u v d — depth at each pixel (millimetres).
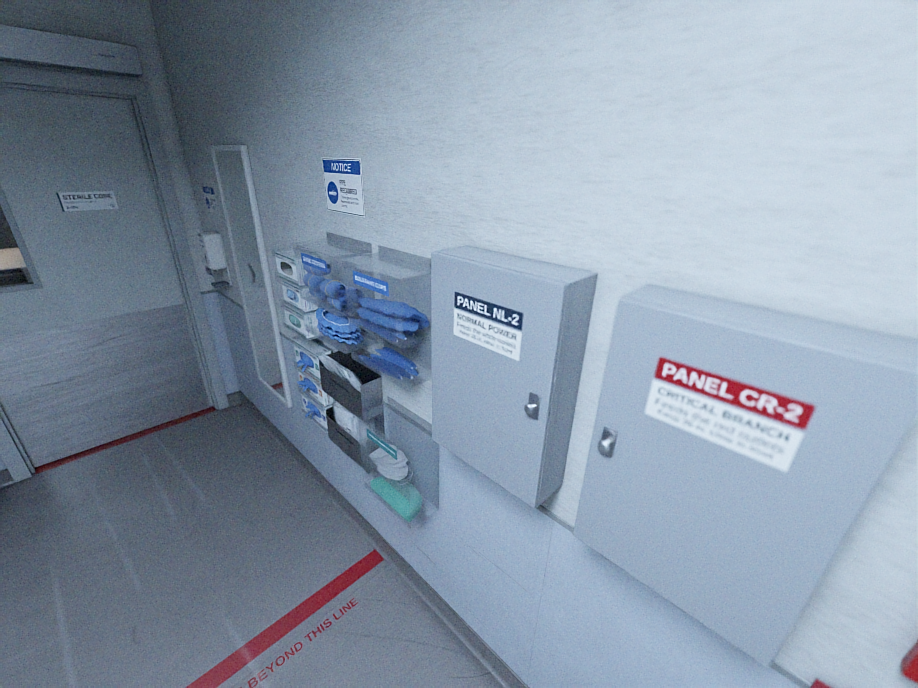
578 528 885
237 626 1704
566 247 856
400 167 1152
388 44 1051
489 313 892
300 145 1506
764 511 608
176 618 1728
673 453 683
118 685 1507
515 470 978
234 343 2942
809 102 543
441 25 920
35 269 2247
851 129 523
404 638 1676
